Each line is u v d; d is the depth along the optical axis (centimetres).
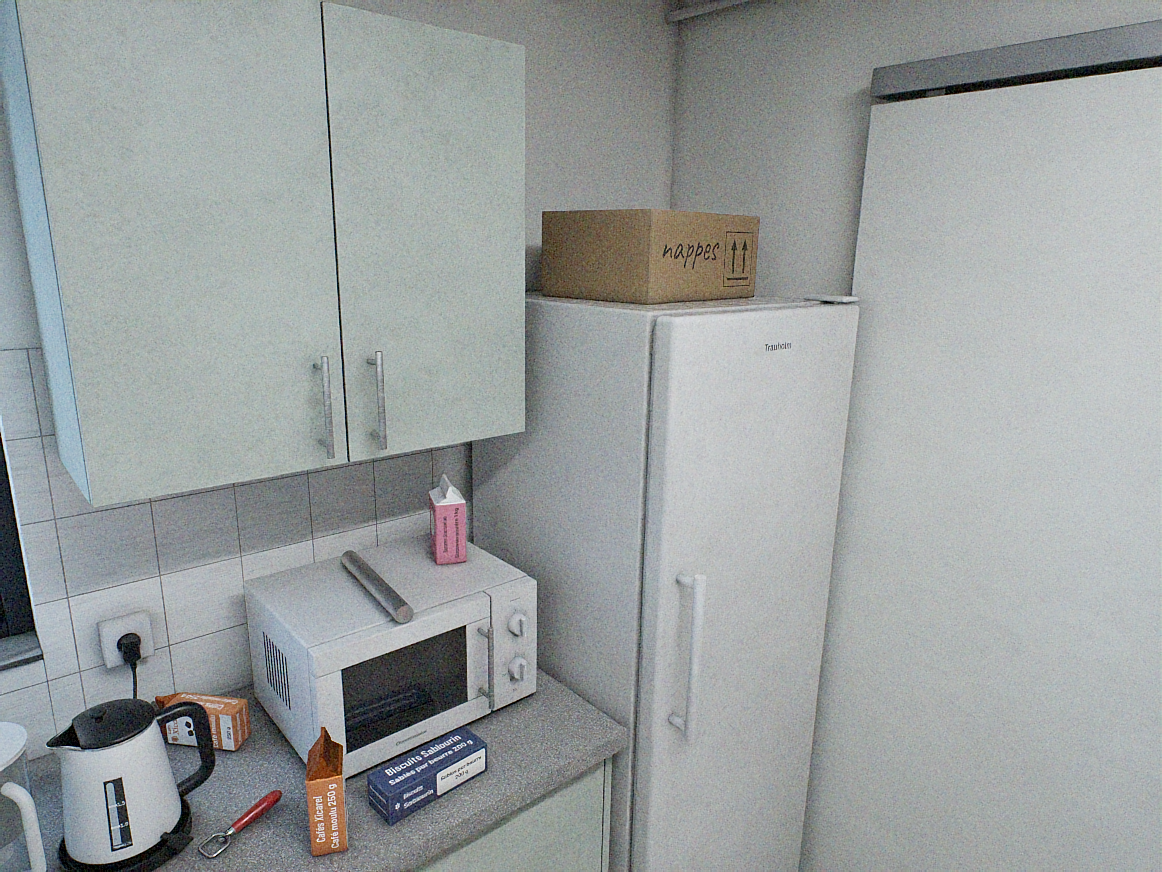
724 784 167.1
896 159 158.2
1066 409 141.1
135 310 104.7
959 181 149.4
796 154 183.5
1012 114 140.7
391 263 127.8
